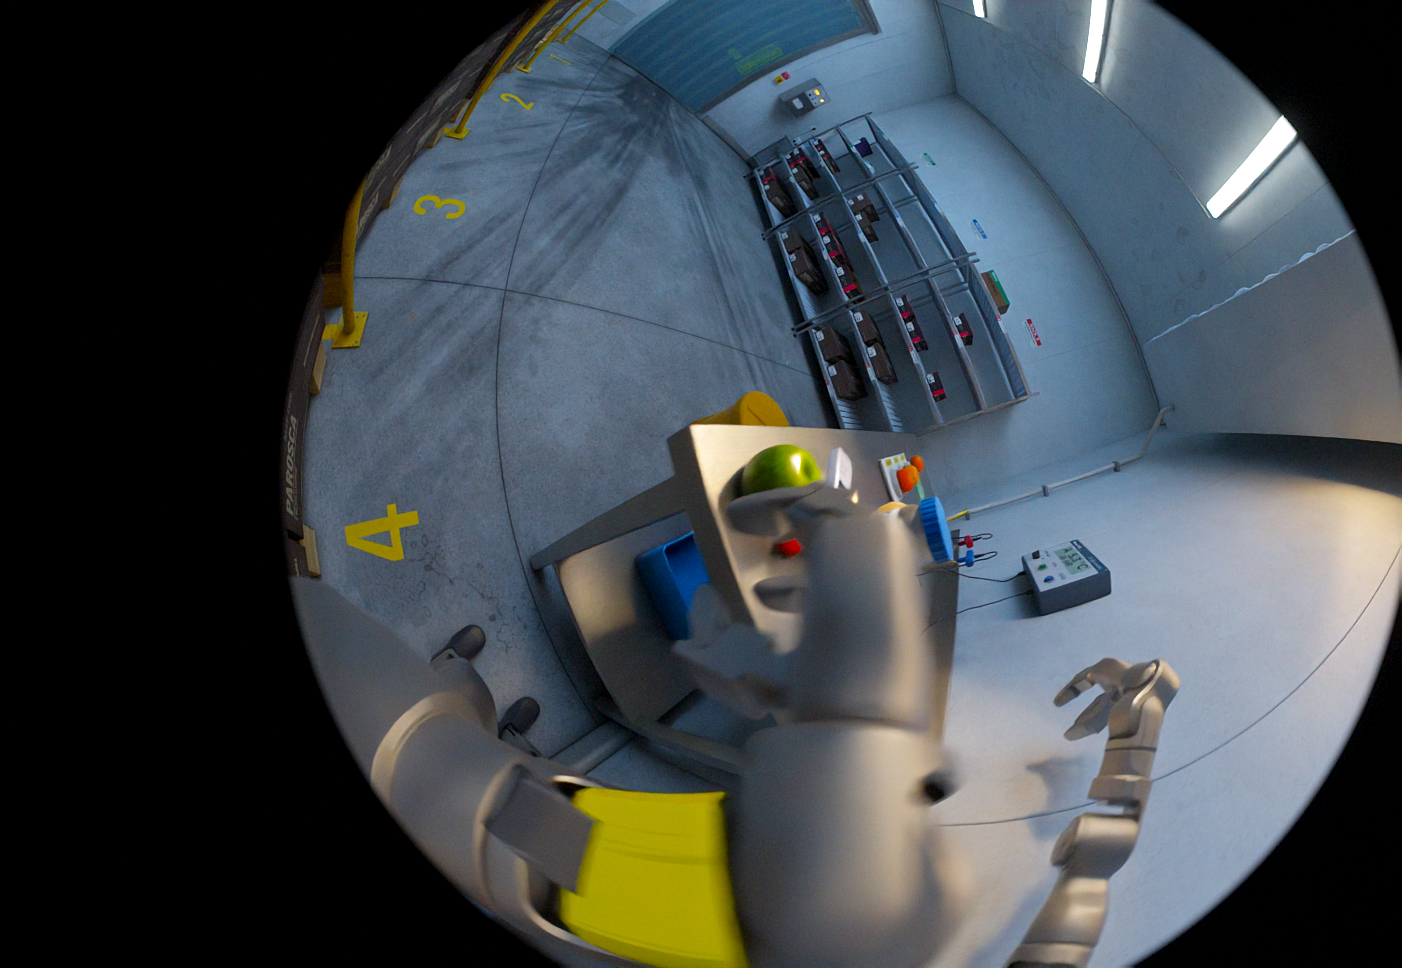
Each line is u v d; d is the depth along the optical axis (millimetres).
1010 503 2006
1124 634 487
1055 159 1784
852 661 74
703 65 1301
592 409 932
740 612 273
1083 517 1236
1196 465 1038
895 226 2902
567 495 782
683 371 1441
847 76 1932
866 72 1883
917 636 81
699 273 1720
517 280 612
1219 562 444
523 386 671
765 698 97
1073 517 1293
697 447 270
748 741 580
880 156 2863
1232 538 468
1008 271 2680
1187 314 1357
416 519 290
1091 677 317
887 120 2698
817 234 2678
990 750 391
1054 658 548
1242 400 665
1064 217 2303
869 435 811
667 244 1456
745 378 1952
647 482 1108
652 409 1211
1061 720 380
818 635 81
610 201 1021
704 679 101
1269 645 159
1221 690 192
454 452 431
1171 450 1459
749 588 277
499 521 544
